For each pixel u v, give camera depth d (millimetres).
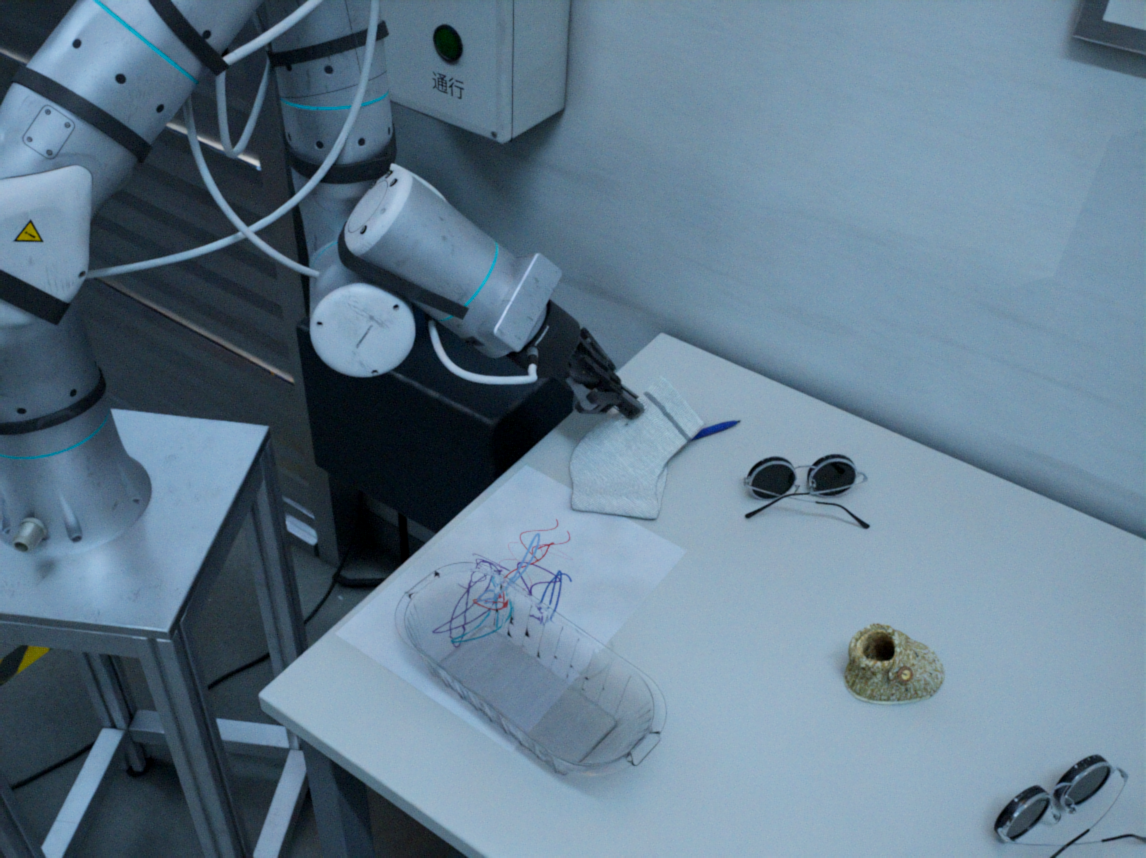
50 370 1027
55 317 925
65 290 921
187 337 2030
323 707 977
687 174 1290
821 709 1002
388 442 1593
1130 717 1014
